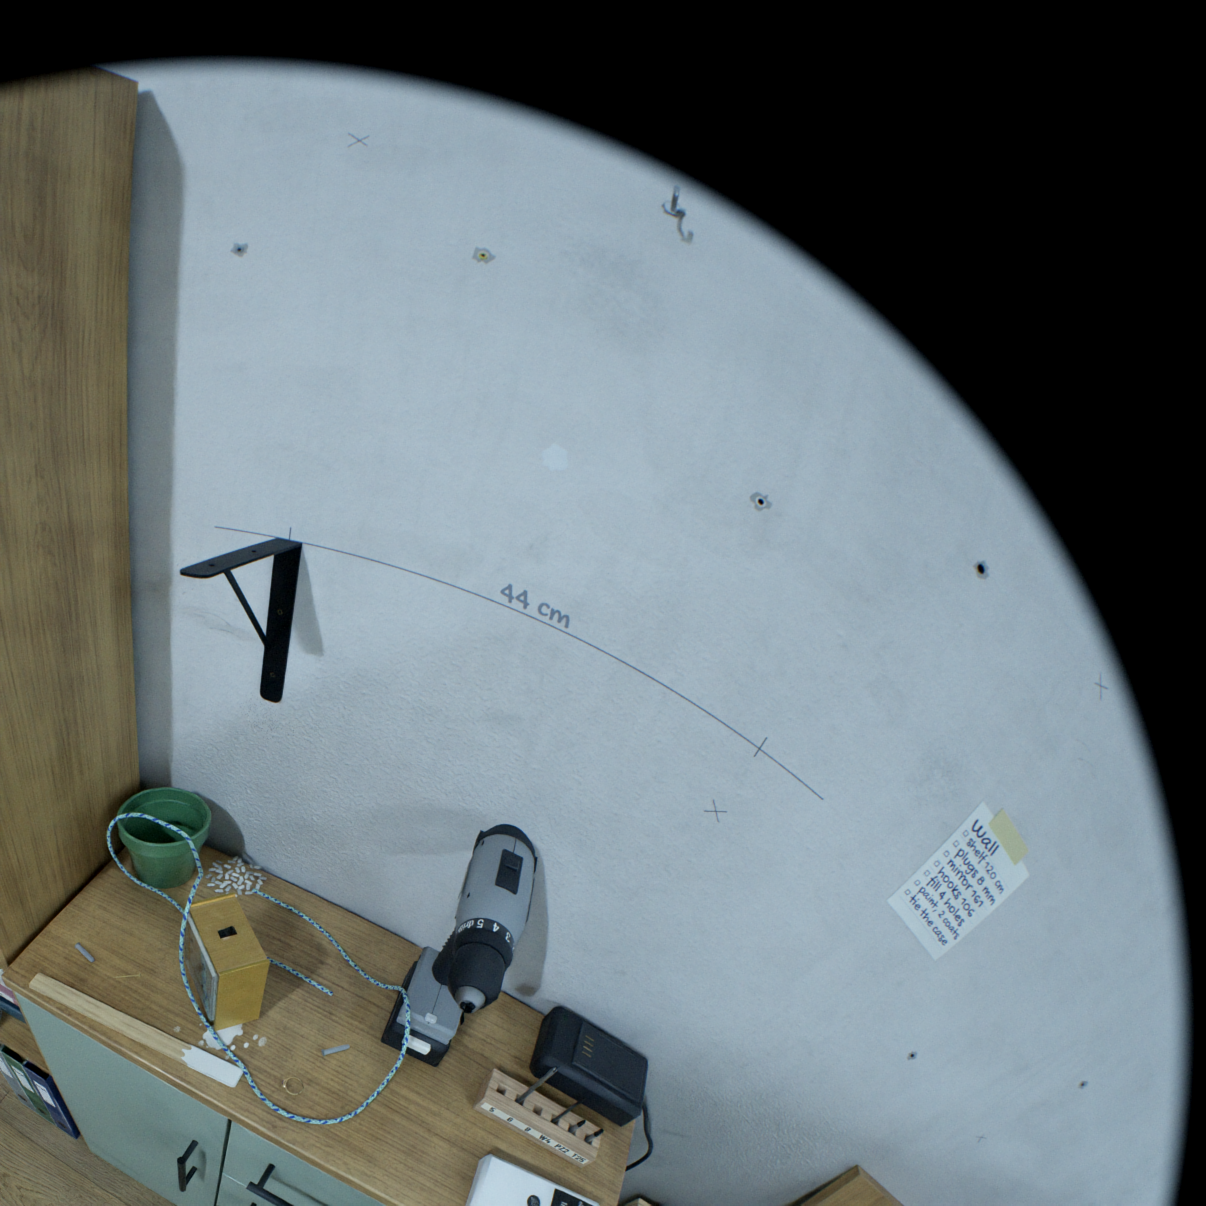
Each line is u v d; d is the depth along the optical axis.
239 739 0.614
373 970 0.677
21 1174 1.303
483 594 0.354
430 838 0.584
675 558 0.238
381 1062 0.617
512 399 0.207
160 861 0.666
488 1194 0.520
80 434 0.307
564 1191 0.522
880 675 0.177
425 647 0.421
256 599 0.461
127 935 0.685
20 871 0.610
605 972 0.571
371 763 0.551
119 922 0.694
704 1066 0.563
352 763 0.564
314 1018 0.640
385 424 0.269
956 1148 0.318
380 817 0.599
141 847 0.644
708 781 0.351
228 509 0.391
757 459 0.134
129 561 0.465
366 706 0.502
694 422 0.144
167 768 0.706
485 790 0.502
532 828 0.502
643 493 0.214
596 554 0.274
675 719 0.334
